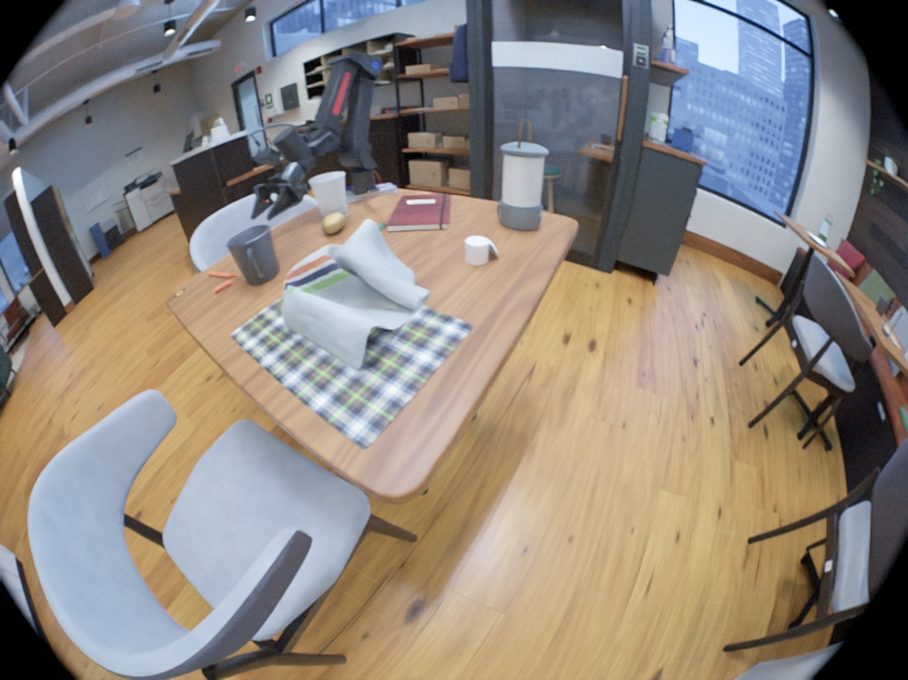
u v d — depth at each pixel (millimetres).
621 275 1825
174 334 1573
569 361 1309
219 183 1548
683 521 721
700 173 1153
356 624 590
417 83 2516
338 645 531
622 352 1328
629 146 1277
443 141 2551
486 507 874
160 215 4336
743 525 623
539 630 561
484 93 1473
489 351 360
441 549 778
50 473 159
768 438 848
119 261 3061
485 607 635
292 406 309
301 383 330
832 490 488
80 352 1479
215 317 438
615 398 1144
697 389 1122
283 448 564
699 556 608
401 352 362
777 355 1198
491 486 927
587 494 869
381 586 688
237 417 1130
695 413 1033
